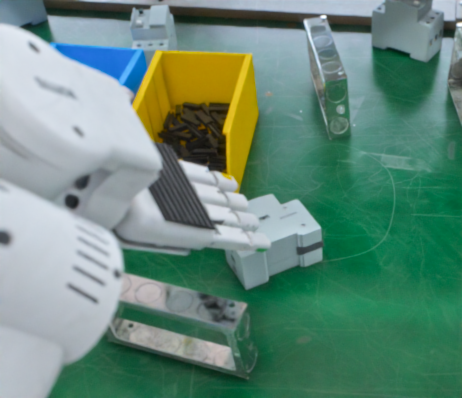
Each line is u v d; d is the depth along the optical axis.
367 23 1.006
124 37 0.988
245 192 0.791
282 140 0.847
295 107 0.888
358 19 1.003
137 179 0.445
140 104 0.776
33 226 0.341
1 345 0.344
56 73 0.396
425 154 0.831
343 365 0.647
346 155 0.830
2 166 0.369
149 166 0.434
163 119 0.850
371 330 0.672
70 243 0.357
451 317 0.681
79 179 0.479
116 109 0.429
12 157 0.367
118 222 0.484
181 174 0.548
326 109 0.819
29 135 0.359
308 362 0.649
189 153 0.824
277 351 0.657
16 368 0.352
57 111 0.376
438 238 0.747
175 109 0.860
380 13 0.935
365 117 0.875
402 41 0.946
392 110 0.884
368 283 0.708
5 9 0.969
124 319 0.680
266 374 0.641
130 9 1.026
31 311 0.345
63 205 0.472
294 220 0.702
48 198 0.404
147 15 0.901
